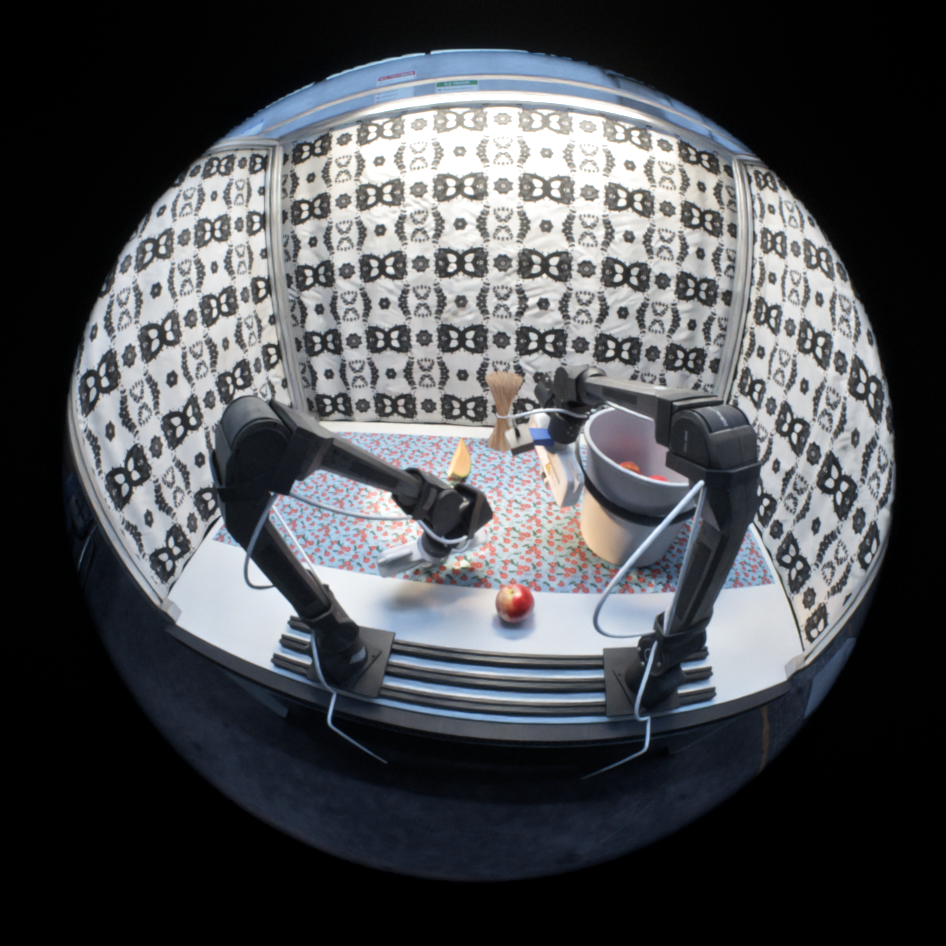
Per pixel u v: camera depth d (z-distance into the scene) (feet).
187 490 2.290
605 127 1.928
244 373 2.907
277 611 1.986
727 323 2.824
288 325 3.308
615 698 1.495
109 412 1.350
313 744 2.896
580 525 2.606
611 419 2.479
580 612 2.052
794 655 1.463
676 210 2.318
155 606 1.694
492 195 2.527
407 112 2.011
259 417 0.855
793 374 2.017
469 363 3.474
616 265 2.747
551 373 2.036
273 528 1.058
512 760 2.931
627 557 2.232
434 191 2.533
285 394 3.637
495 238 2.762
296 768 2.566
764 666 1.494
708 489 0.960
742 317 2.619
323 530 2.606
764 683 1.391
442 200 2.578
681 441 1.038
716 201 2.127
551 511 2.794
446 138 2.191
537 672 1.742
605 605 2.080
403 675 1.698
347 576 2.270
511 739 1.433
